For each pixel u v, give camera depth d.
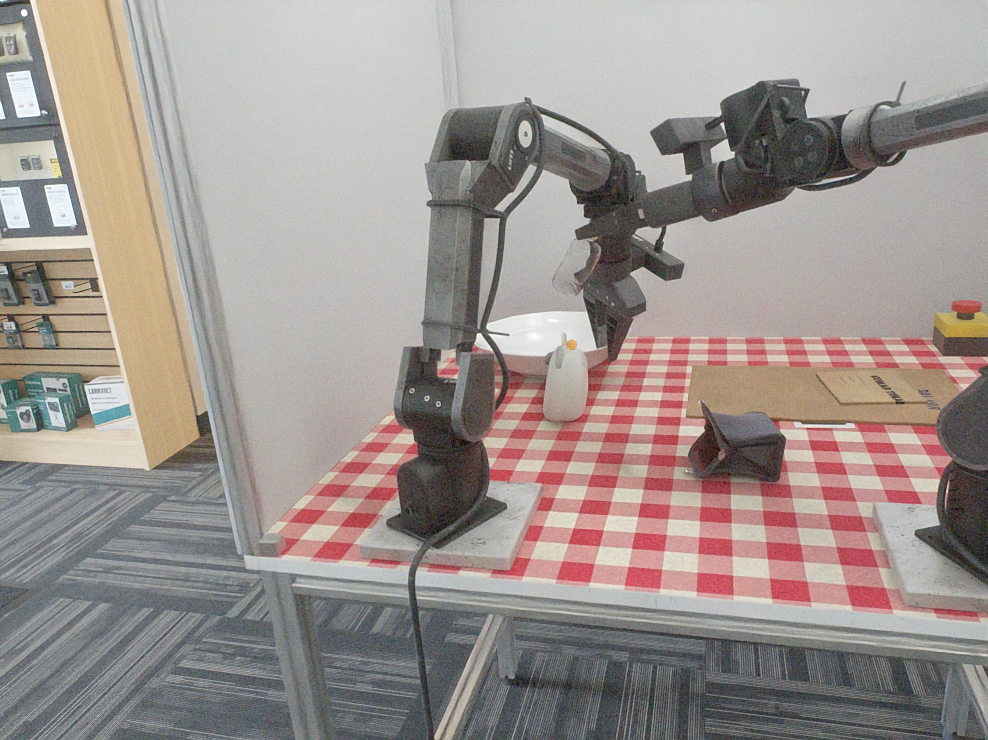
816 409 1.033
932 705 1.578
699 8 1.230
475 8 1.318
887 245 1.270
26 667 1.907
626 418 1.064
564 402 1.029
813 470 0.879
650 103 1.294
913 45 1.171
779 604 0.656
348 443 1.022
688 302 1.385
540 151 0.770
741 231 1.323
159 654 1.917
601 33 1.279
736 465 0.856
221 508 2.640
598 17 1.273
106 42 2.755
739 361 1.255
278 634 0.833
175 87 0.660
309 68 0.914
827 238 1.291
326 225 0.958
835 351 1.267
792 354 1.269
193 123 0.714
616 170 0.986
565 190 1.378
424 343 0.763
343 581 0.785
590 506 0.838
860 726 1.540
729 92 1.258
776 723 1.564
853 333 1.329
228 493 0.774
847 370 1.166
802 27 1.202
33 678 1.865
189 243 0.696
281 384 0.863
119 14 2.797
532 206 1.403
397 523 0.791
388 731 1.620
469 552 0.738
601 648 1.819
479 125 0.764
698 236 1.344
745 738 1.533
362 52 1.048
